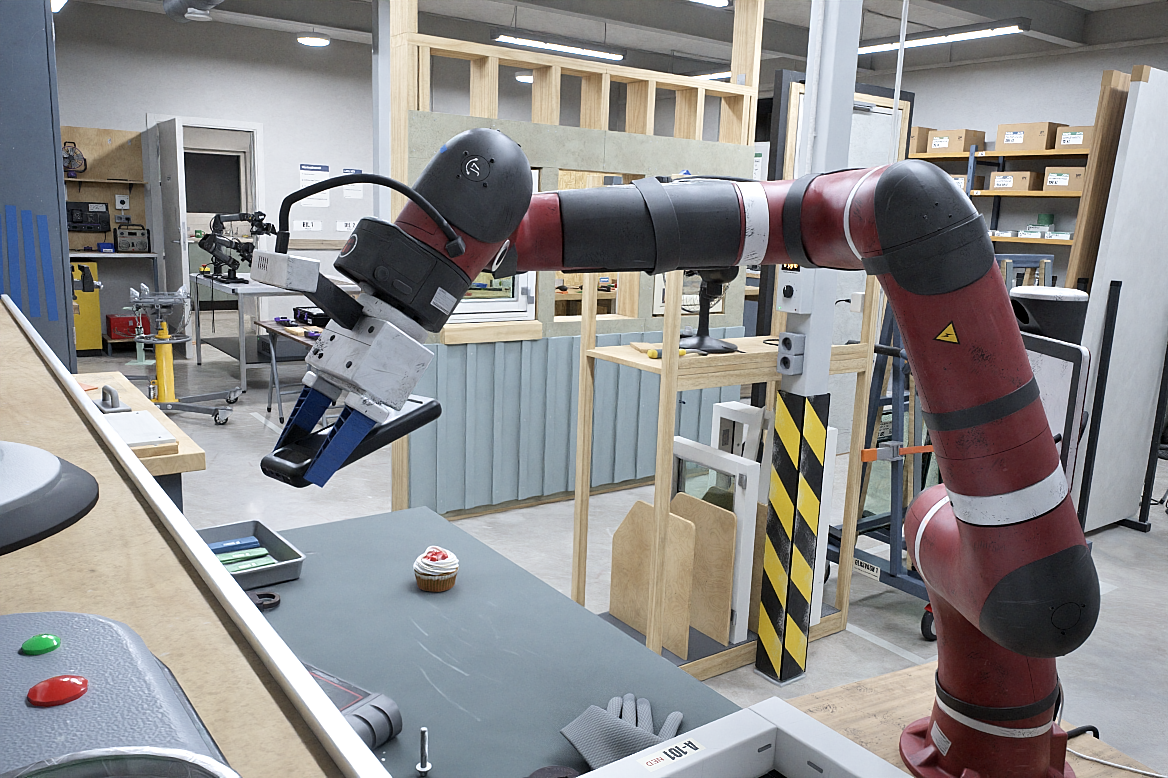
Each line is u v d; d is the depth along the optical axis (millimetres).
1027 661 1079
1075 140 6475
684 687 1113
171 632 329
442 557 1359
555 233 924
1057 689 1114
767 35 7454
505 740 987
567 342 4369
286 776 250
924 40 6474
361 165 9479
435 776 920
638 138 4428
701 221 927
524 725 1017
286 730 271
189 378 7201
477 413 4146
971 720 1105
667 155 4551
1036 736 1095
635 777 833
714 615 2943
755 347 3046
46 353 841
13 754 153
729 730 915
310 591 1341
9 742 156
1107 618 3434
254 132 8805
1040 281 3642
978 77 7427
